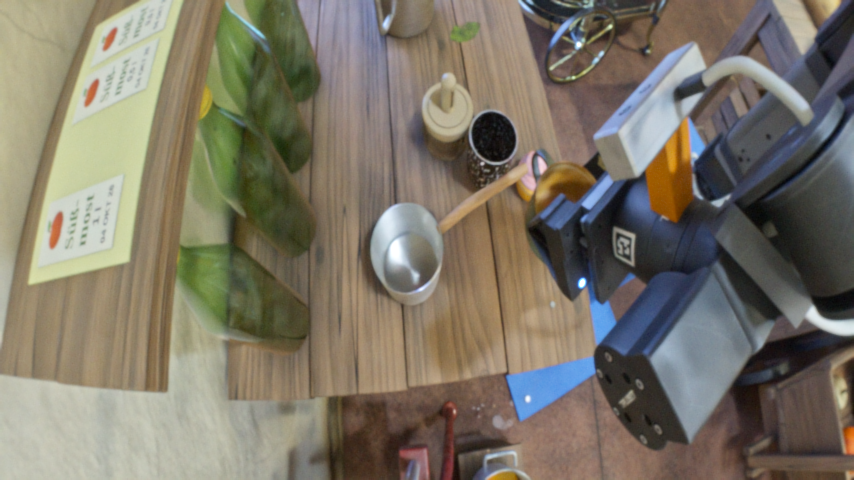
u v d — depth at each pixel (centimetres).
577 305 49.4
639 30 164.7
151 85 20.9
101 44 23.5
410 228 52.9
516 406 117.0
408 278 52.4
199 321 31.2
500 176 49.1
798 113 9.8
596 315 123.4
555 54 161.7
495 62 63.3
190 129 21.2
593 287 25.8
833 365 59.7
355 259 54.2
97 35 24.2
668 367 12.8
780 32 68.3
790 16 65.5
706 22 165.8
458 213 44.7
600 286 24.4
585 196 23.5
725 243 12.8
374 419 120.8
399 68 64.3
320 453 92.9
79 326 16.2
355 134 60.8
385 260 53.4
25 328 16.4
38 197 19.6
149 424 33.1
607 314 123.0
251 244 56.3
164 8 23.4
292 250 52.0
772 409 87.9
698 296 13.3
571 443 112.2
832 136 8.0
